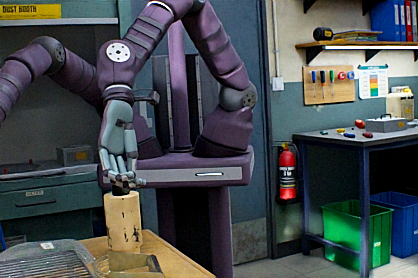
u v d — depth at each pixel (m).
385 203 3.189
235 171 1.370
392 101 3.404
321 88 3.381
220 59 1.346
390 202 3.511
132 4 2.808
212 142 1.438
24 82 1.073
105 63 0.951
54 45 1.179
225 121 1.420
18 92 1.050
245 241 3.227
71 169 2.038
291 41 3.266
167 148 1.698
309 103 3.342
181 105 1.565
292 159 3.167
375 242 2.971
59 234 2.158
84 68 1.294
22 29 2.494
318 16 3.357
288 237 3.340
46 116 2.575
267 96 3.196
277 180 3.273
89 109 2.676
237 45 3.126
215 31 1.296
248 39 3.159
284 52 3.245
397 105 3.380
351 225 2.987
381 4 3.436
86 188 2.064
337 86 3.444
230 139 1.418
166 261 1.013
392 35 3.376
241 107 1.428
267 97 3.196
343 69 3.462
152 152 1.475
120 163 0.926
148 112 2.887
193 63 1.659
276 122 3.245
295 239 3.368
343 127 3.504
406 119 3.116
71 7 2.024
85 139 2.675
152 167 1.402
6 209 1.920
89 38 2.655
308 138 3.145
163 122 1.691
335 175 3.495
